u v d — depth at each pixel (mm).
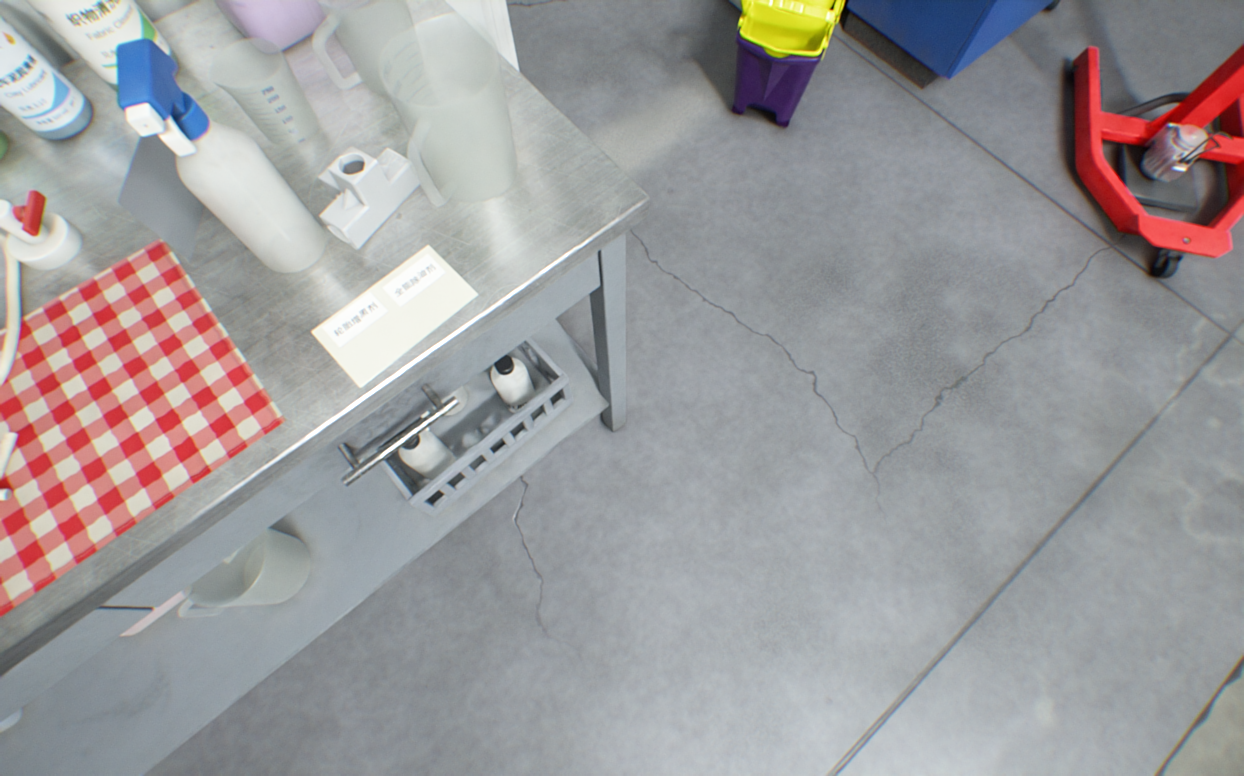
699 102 1866
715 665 1301
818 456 1467
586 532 1400
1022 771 1233
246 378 610
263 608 1151
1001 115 1853
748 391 1526
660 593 1353
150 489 569
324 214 639
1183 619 1338
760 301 1618
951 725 1262
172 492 568
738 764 1235
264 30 735
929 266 1659
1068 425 1498
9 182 696
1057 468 1459
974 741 1252
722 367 1549
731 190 1748
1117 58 1940
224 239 670
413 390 704
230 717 1261
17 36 641
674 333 1583
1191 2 2032
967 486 1442
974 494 1435
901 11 1776
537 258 663
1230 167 1739
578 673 1294
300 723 1258
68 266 656
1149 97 1881
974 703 1277
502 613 1336
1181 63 1933
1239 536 1403
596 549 1386
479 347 734
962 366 1553
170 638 1131
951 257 1670
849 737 1253
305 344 625
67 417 594
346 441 688
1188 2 2032
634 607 1342
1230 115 1783
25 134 721
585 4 2016
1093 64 1815
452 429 1264
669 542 1392
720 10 2009
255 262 659
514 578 1363
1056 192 1750
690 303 1615
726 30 1976
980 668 1301
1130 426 1497
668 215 1716
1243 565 1380
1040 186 1758
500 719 1262
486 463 1203
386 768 1230
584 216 683
